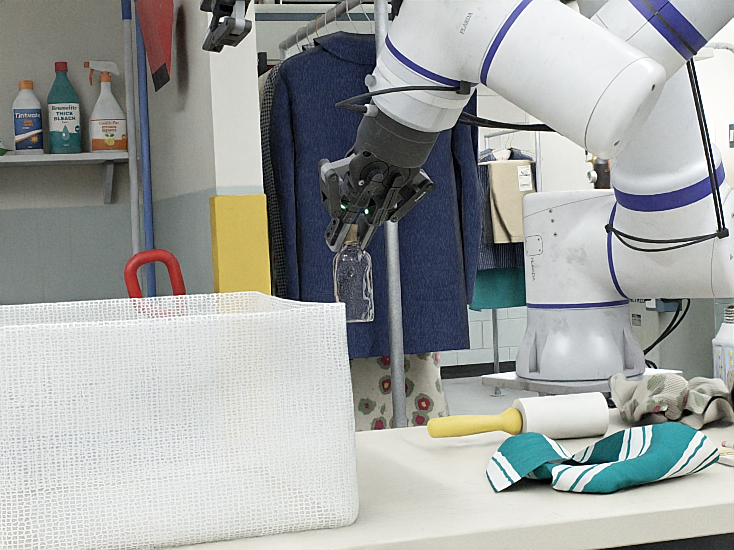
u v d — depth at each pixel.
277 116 3.006
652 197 1.863
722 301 5.582
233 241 2.799
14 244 3.840
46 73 3.853
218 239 2.790
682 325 6.140
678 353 6.138
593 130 1.171
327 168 1.308
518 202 8.125
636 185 1.871
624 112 1.153
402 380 3.005
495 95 9.639
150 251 2.876
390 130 1.280
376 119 1.287
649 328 6.188
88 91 3.887
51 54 3.856
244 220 2.804
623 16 1.292
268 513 1.223
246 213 2.805
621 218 1.947
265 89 3.118
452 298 3.102
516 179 8.119
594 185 7.172
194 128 3.018
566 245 1.994
